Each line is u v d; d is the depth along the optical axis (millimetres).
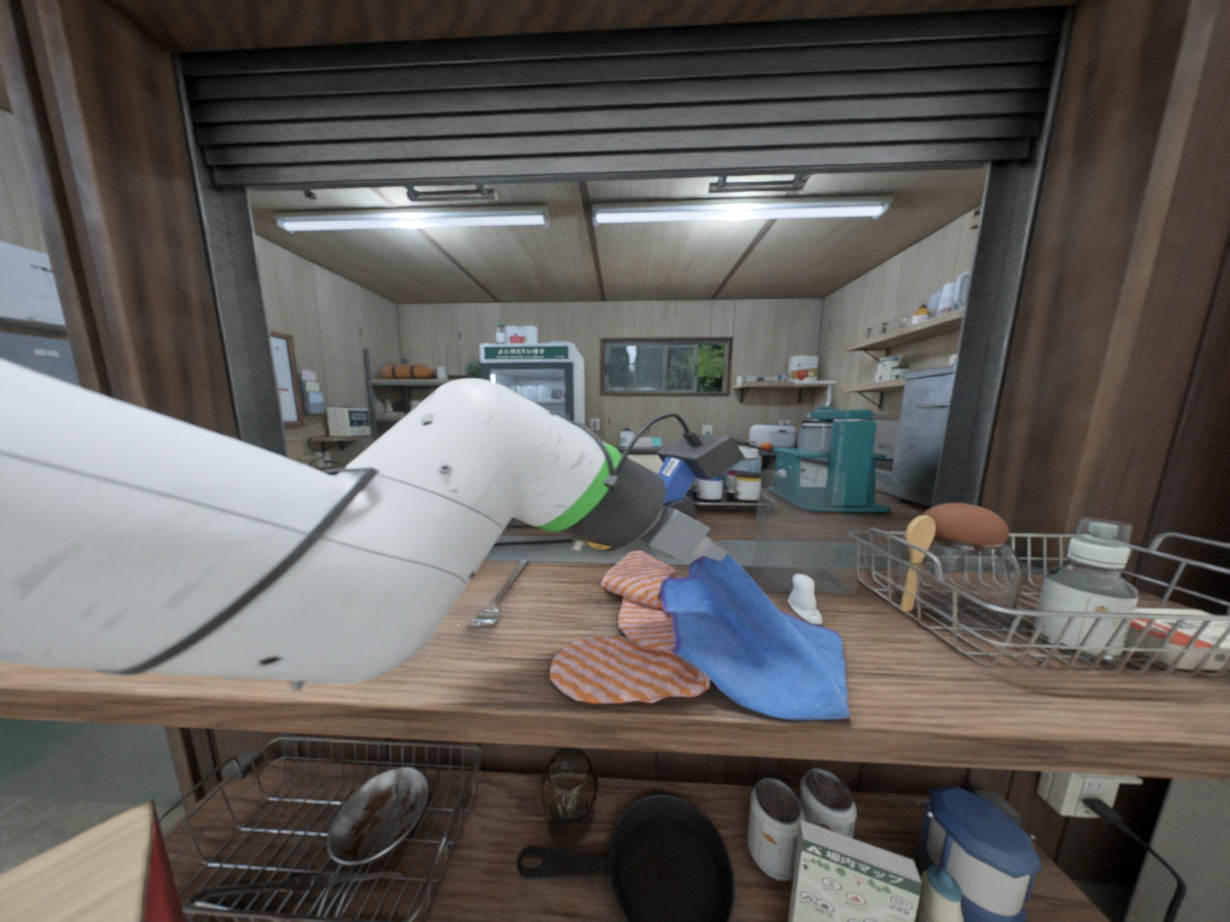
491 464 197
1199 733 244
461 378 2656
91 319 513
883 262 2064
